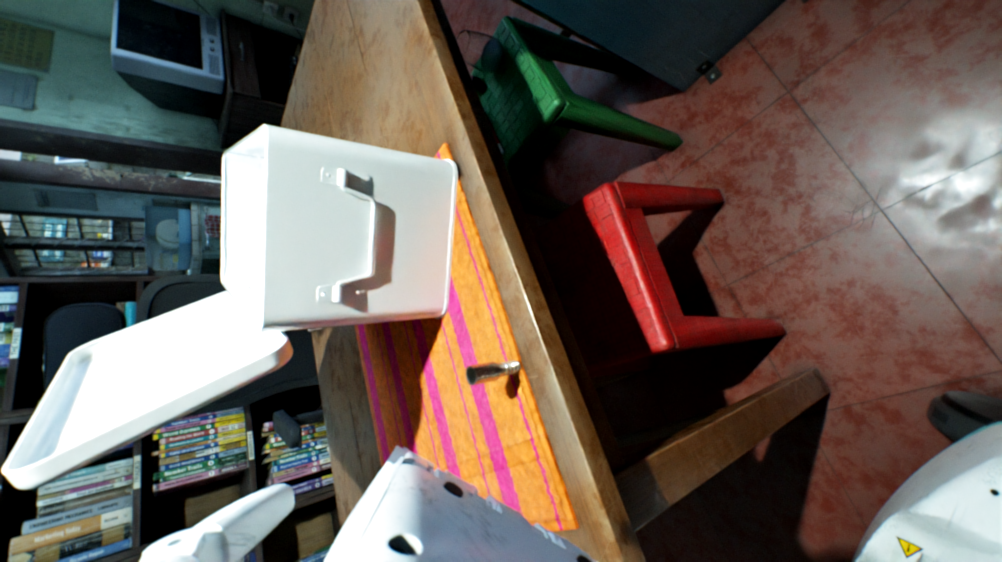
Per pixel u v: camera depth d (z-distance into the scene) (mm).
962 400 599
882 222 750
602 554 332
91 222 4666
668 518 1066
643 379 1120
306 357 1617
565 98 818
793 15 854
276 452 1589
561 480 362
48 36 2135
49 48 2109
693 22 839
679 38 866
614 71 1182
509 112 906
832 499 806
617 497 344
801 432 845
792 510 857
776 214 879
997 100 647
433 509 90
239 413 1591
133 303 1565
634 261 671
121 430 319
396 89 617
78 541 1214
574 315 764
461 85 524
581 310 751
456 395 487
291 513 1744
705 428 513
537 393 388
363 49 716
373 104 683
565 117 839
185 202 3553
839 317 798
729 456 513
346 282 412
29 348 1428
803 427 842
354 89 749
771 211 886
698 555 1007
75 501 1250
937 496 444
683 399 1035
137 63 1913
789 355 861
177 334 553
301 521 1750
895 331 737
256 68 2269
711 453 495
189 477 1416
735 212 941
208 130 2390
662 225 1077
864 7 769
